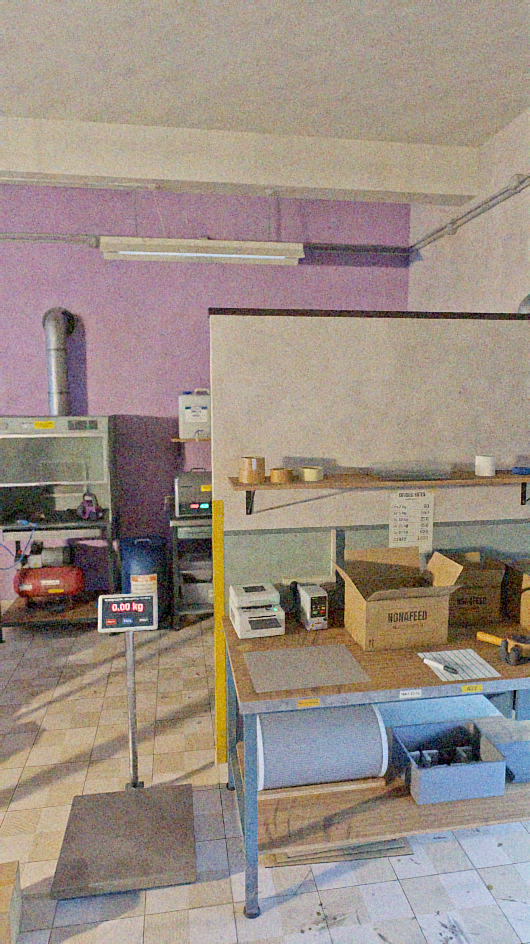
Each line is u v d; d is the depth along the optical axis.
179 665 3.869
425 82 3.012
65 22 2.513
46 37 2.619
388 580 2.488
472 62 2.830
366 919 2.006
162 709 3.335
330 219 4.844
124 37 2.621
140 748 2.971
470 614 2.495
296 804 2.252
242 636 2.342
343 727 2.312
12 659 3.964
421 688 1.976
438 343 2.613
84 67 2.862
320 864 2.239
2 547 4.750
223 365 2.476
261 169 3.617
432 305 4.563
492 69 2.892
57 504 4.661
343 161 3.689
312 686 1.981
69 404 4.697
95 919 2.009
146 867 2.122
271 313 2.469
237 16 2.477
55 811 2.527
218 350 2.465
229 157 3.579
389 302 5.007
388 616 2.238
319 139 3.649
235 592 2.455
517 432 2.725
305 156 3.648
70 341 4.641
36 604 4.570
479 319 2.624
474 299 3.928
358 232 4.893
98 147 3.457
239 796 2.323
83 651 4.083
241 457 2.422
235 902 2.074
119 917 2.016
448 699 2.839
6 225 4.467
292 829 2.123
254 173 3.613
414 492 2.680
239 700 1.894
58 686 3.599
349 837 2.084
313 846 2.056
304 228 4.819
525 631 2.427
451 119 3.424
